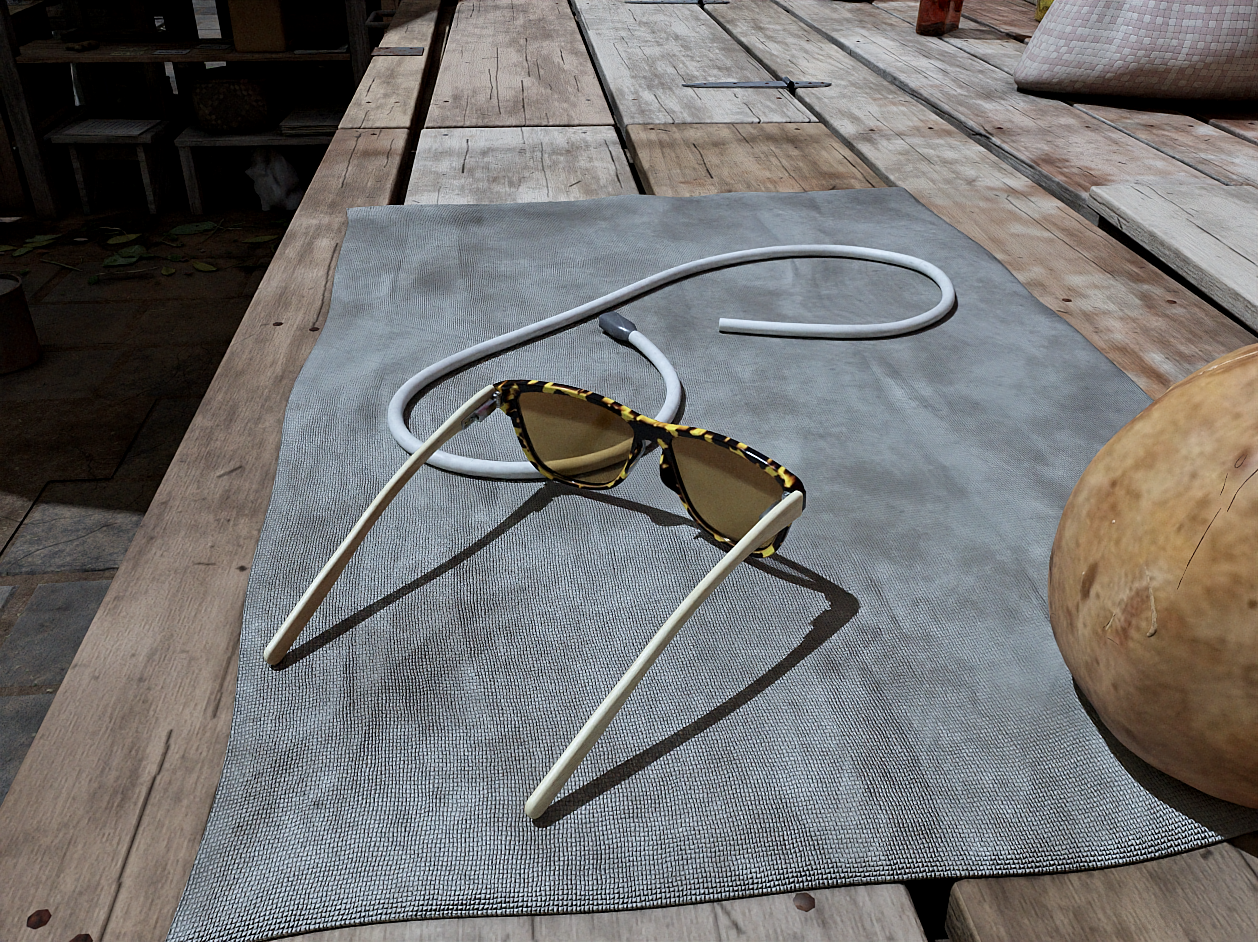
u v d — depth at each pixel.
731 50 1.356
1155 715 0.300
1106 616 0.308
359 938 0.282
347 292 0.654
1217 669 0.281
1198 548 0.278
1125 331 0.624
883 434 0.513
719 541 0.428
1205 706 0.287
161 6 3.581
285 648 0.370
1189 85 1.075
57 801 0.319
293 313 0.631
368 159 0.911
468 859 0.302
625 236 0.750
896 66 1.281
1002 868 0.300
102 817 0.314
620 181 0.867
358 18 2.859
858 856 0.304
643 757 0.336
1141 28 1.074
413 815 0.315
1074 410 0.535
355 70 2.927
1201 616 0.279
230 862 0.300
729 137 0.987
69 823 0.312
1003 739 0.343
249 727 0.344
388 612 0.393
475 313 0.632
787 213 0.795
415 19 1.527
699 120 1.041
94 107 3.403
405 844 0.306
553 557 0.426
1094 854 0.305
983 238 0.759
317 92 3.598
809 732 0.346
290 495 0.460
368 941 0.281
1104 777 0.328
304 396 0.538
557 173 0.883
